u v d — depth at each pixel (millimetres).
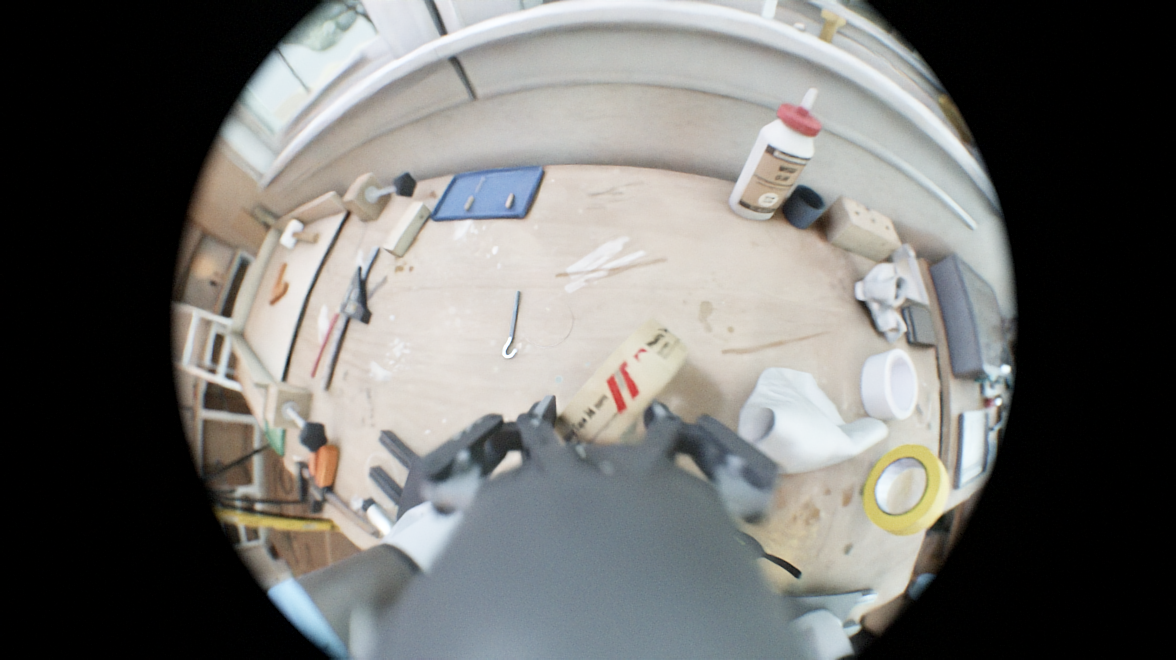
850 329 252
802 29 94
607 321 291
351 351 318
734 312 279
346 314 318
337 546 834
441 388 283
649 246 317
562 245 330
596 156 385
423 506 196
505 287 318
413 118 288
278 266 457
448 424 268
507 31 152
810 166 274
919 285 242
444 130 333
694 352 270
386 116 269
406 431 269
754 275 291
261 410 287
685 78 213
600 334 287
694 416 248
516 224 351
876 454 190
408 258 361
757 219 314
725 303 284
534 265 324
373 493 240
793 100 185
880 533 143
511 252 335
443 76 219
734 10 123
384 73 169
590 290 305
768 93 193
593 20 142
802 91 166
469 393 278
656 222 329
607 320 291
